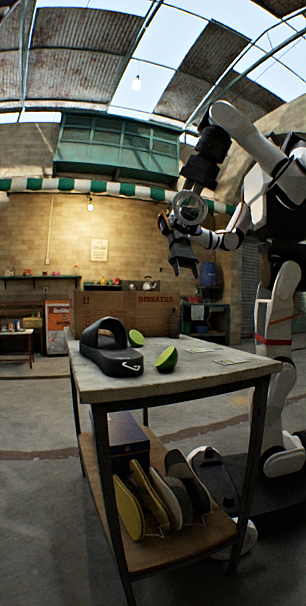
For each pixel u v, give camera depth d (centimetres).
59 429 170.3
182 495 66.6
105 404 41.6
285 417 199.9
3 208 377.9
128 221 496.7
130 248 502.9
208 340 598.1
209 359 61.4
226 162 534.7
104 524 62.7
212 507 73.8
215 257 592.9
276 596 49.1
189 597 53.9
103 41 278.3
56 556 63.6
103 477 41.7
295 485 91.0
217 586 58.3
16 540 63.7
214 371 51.0
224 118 54.5
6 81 282.2
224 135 58.0
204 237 111.4
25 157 384.5
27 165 389.3
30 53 246.5
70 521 85.6
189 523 61.9
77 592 49.5
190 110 492.4
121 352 54.3
